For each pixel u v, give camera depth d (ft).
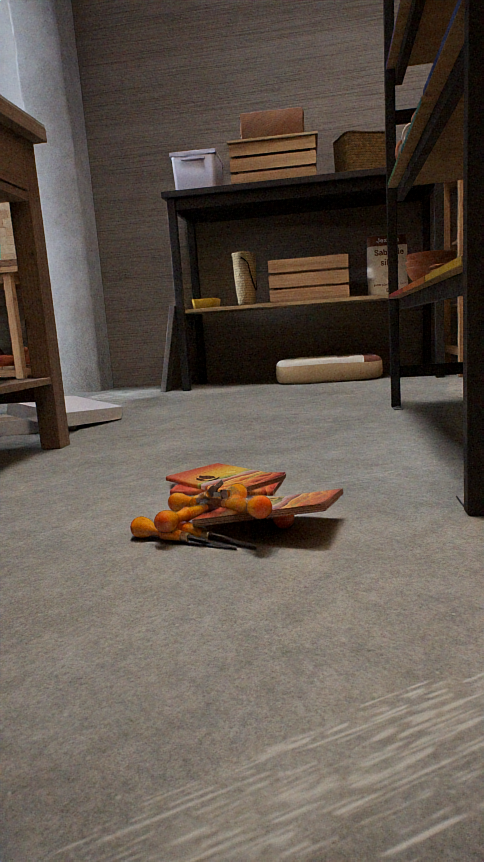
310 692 1.563
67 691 1.644
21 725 1.514
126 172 11.181
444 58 3.194
